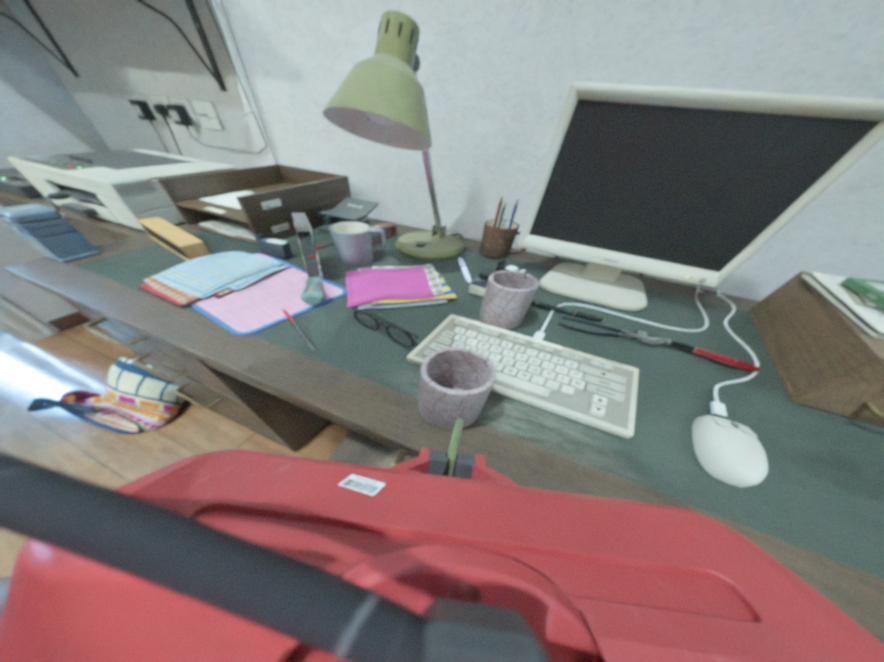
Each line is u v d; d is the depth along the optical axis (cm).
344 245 61.9
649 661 5.6
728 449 32.4
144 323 47.0
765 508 30.5
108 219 81.7
